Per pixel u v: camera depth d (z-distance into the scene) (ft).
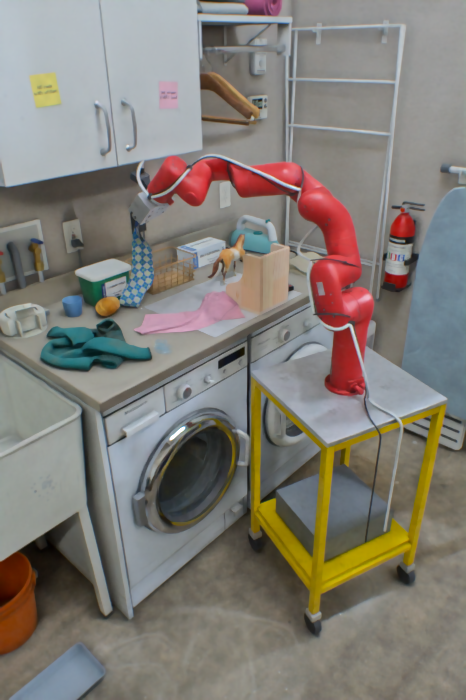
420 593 6.402
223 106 7.606
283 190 4.856
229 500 7.024
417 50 7.030
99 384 4.886
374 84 7.567
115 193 6.758
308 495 6.353
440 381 8.071
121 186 6.790
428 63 6.998
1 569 6.195
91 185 6.476
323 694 5.427
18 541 4.817
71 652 5.792
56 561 6.881
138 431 5.192
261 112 8.078
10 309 5.841
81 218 6.519
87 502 5.694
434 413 5.280
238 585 6.535
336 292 4.730
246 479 7.172
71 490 5.071
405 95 7.338
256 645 5.879
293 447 7.866
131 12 5.013
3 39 4.293
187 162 7.450
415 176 7.651
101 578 5.895
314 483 6.525
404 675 5.577
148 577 6.259
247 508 7.616
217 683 5.536
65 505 5.087
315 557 5.449
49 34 4.538
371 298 5.035
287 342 6.831
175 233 7.704
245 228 8.102
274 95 8.290
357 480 6.558
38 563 6.858
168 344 5.513
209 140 7.616
